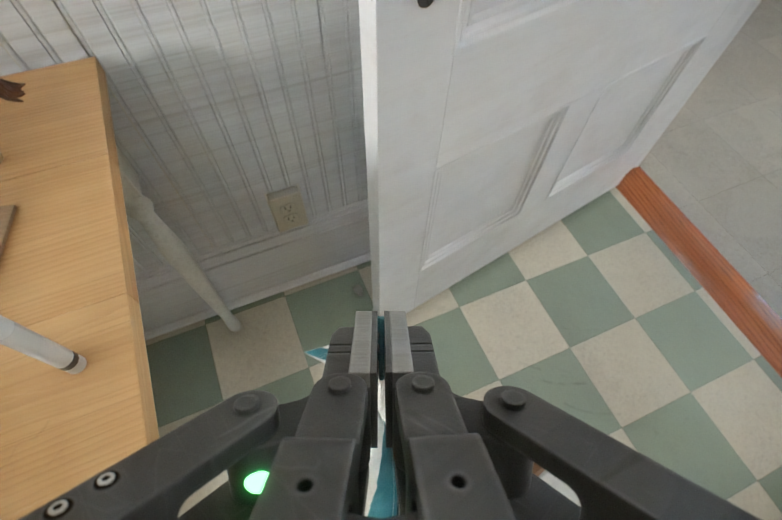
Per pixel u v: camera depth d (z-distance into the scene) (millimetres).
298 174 903
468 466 63
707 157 1526
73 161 459
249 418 81
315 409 83
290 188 926
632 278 1271
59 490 306
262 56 663
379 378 127
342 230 1116
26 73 528
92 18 535
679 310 1222
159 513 65
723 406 1090
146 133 690
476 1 495
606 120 986
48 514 61
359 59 737
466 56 538
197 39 605
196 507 85
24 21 510
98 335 364
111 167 461
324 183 959
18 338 285
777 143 1570
